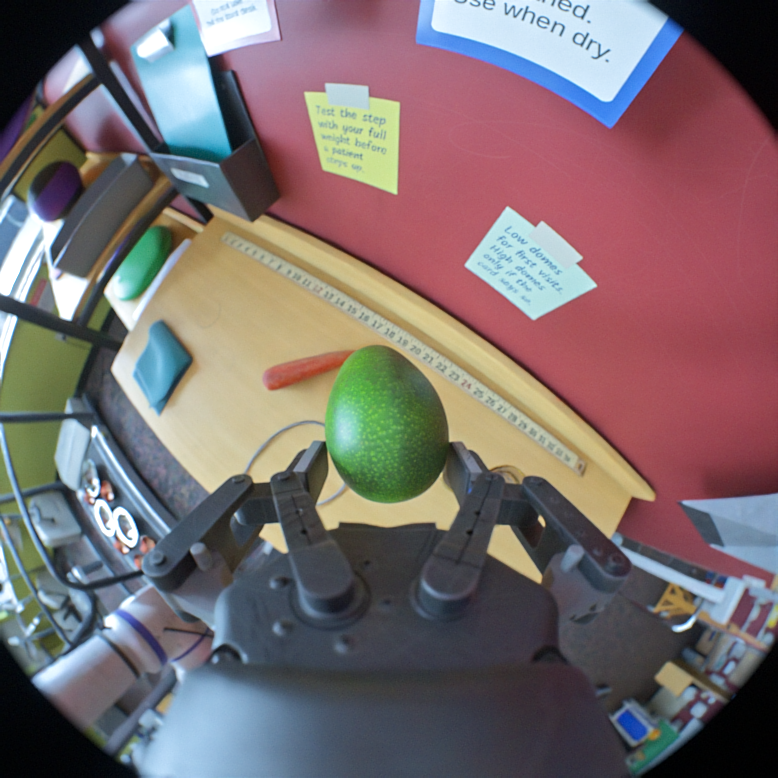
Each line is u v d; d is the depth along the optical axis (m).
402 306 0.384
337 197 0.259
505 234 0.184
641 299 0.135
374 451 0.107
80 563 0.941
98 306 1.084
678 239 0.075
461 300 0.323
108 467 0.994
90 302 0.297
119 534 0.934
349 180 0.222
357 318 0.417
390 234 0.280
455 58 0.064
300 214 0.337
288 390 0.404
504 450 0.406
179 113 0.138
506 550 0.383
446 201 0.189
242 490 0.081
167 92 0.100
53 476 0.942
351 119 0.142
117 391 1.227
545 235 0.158
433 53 0.065
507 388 0.408
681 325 0.116
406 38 0.059
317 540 0.057
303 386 0.405
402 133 0.140
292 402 0.401
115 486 0.982
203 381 0.398
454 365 0.414
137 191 0.281
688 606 0.693
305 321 0.419
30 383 0.634
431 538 0.065
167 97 0.108
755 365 0.062
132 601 0.235
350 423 0.112
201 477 0.376
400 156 0.164
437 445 0.117
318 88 0.115
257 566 0.911
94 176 0.337
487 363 0.377
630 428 0.278
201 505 0.068
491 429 0.410
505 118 0.091
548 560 0.064
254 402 0.398
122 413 1.211
